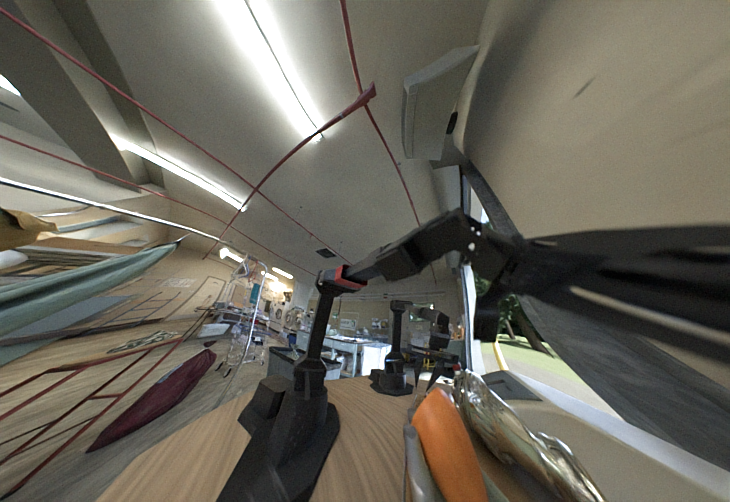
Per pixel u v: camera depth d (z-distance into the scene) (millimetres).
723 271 71
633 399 466
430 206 2586
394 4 923
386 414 351
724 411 450
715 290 80
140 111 1616
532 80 615
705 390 450
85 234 2923
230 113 1395
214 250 5667
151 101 1525
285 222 3415
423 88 696
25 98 1594
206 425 314
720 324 76
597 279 85
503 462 247
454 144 1439
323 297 398
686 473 268
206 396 1481
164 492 254
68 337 4533
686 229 81
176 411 1404
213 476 251
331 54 1027
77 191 2200
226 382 1634
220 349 2521
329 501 219
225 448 274
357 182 2311
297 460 240
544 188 547
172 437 312
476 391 265
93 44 1370
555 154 521
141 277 4503
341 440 272
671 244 80
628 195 425
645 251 82
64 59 1416
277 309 7655
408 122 847
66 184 2187
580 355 501
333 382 559
